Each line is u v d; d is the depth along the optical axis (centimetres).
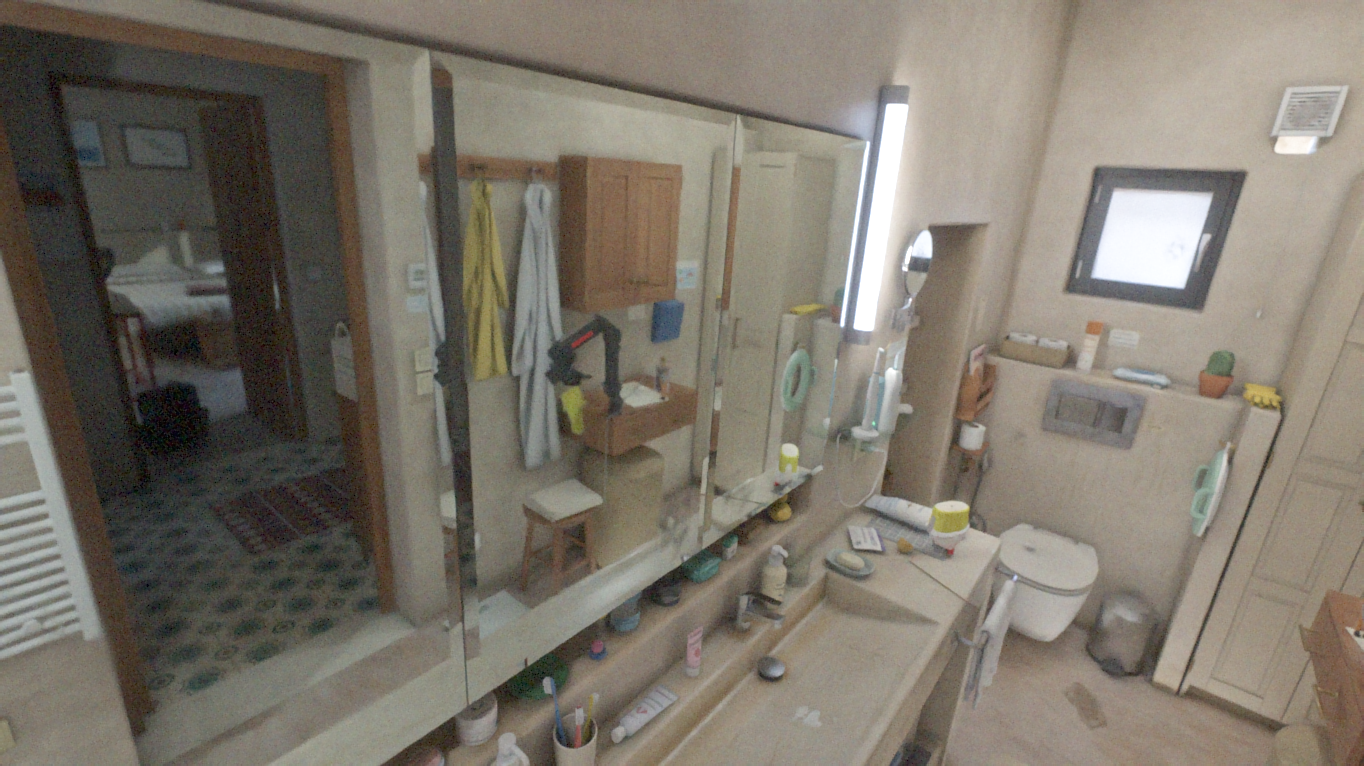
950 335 258.6
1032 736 224.4
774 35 104.9
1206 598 234.2
